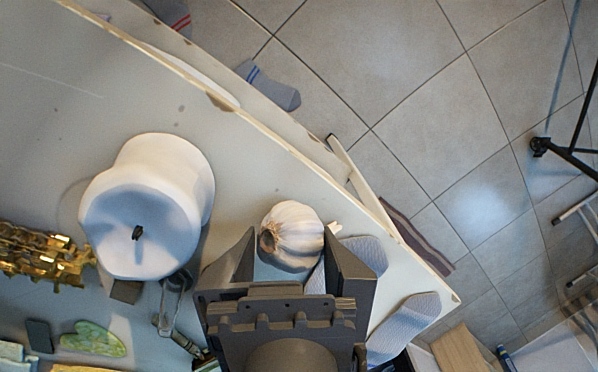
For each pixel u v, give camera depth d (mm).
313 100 616
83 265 141
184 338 265
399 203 1021
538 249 1461
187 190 115
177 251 136
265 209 196
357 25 460
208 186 151
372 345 394
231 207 184
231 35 398
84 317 198
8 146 70
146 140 111
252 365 143
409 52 548
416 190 987
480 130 809
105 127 99
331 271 183
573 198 1169
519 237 1344
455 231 1218
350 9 419
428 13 454
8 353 165
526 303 1940
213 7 325
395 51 540
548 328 2235
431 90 661
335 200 210
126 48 71
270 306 136
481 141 849
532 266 1584
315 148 495
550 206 1193
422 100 687
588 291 2054
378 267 279
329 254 185
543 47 547
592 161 980
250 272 183
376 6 423
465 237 1263
